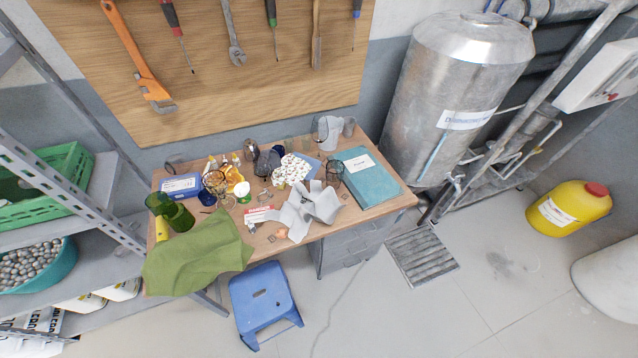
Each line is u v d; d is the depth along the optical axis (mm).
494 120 1911
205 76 856
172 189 924
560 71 879
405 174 1198
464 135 966
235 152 1137
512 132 1096
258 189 994
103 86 765
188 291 751
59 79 705
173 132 969
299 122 1187
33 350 1112
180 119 939
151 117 892
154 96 789
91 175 843
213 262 769
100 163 882
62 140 849
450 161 1095
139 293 1342
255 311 990
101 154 912
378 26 969
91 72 727
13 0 578
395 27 999
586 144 1621
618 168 1509
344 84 1104
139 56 704
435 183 1225
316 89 1068
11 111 735
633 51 943
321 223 895
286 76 969
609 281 1331
